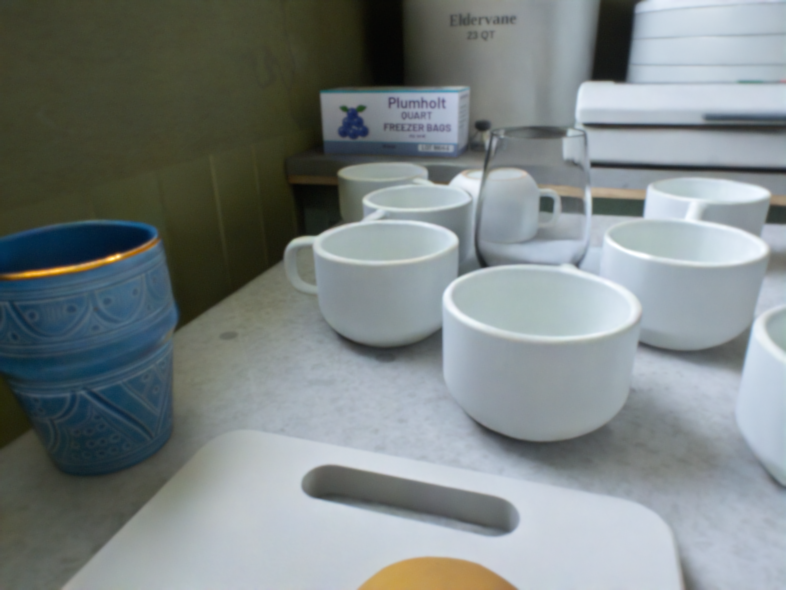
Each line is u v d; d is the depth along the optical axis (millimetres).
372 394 328
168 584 194
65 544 231
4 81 405
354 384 339
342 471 249
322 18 861
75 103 463
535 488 232
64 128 455
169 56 560
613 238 392
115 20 493
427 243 416
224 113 653
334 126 790
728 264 325
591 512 219
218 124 644
